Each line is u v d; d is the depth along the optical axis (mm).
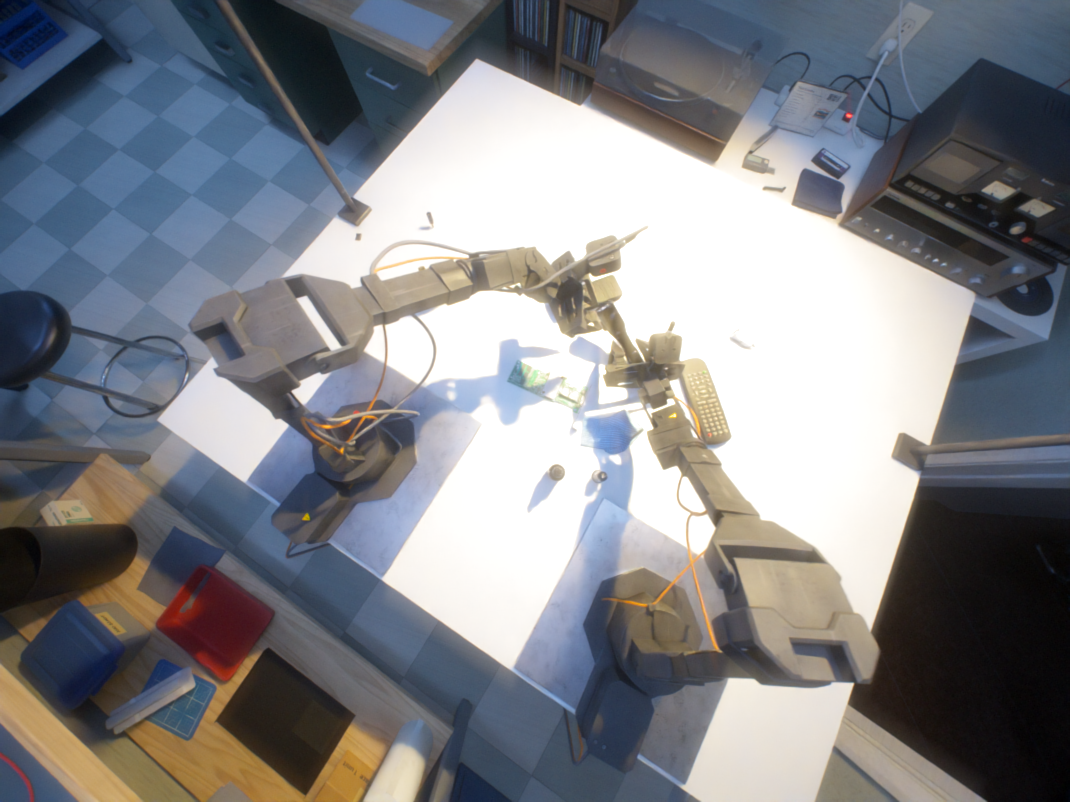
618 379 650
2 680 572
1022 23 753
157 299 1707
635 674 530
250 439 703
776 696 604
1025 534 1478
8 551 1055
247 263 1760
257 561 1425
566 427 715
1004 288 847
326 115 1848
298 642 1181
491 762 1268
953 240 834
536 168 874
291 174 1897
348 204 798
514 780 1256
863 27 884
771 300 791
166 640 1178
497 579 645
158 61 2096
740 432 716
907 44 865
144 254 1768
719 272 807
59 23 1950
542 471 693
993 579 1433
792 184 982
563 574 639
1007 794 1254
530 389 725
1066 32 733
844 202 969
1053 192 677
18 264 1749
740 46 1043
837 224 951
